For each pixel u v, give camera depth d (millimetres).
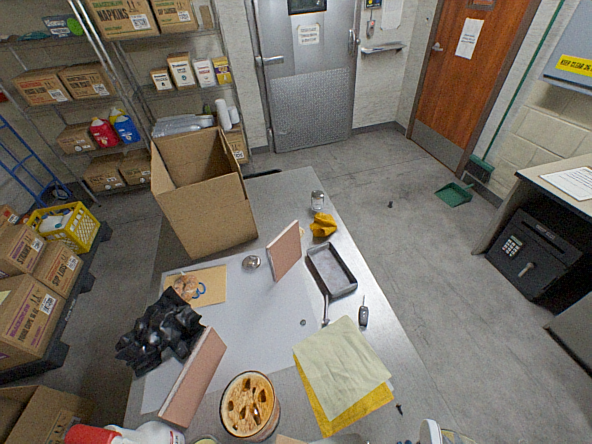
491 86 2096
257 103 2875
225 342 731
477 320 1607
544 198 1662
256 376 559
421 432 458
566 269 1425
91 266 2142
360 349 691
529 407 1289
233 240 967
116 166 2602
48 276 1661
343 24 2500
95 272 2093
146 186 2935
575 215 1510
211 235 910
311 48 2564
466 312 1647
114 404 1423
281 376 661
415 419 582
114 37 1906
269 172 1690
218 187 800
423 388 622
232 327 761
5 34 2050
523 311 1628
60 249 1800
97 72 2029
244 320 774
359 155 3092
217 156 1106
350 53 2659
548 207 1571
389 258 1987
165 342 720
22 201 2558
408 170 2800
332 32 2520
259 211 1128
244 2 2284
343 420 587
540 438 1207
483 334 1546
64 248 1835
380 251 2041
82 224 2087
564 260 1414
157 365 693
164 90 2258
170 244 1023
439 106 2673
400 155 3027
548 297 1682
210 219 865
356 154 3114
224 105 2410
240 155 2760
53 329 1606
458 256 1956
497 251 1810
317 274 874
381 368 656
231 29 2384
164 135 2427
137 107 2603
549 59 1593
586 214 1188
